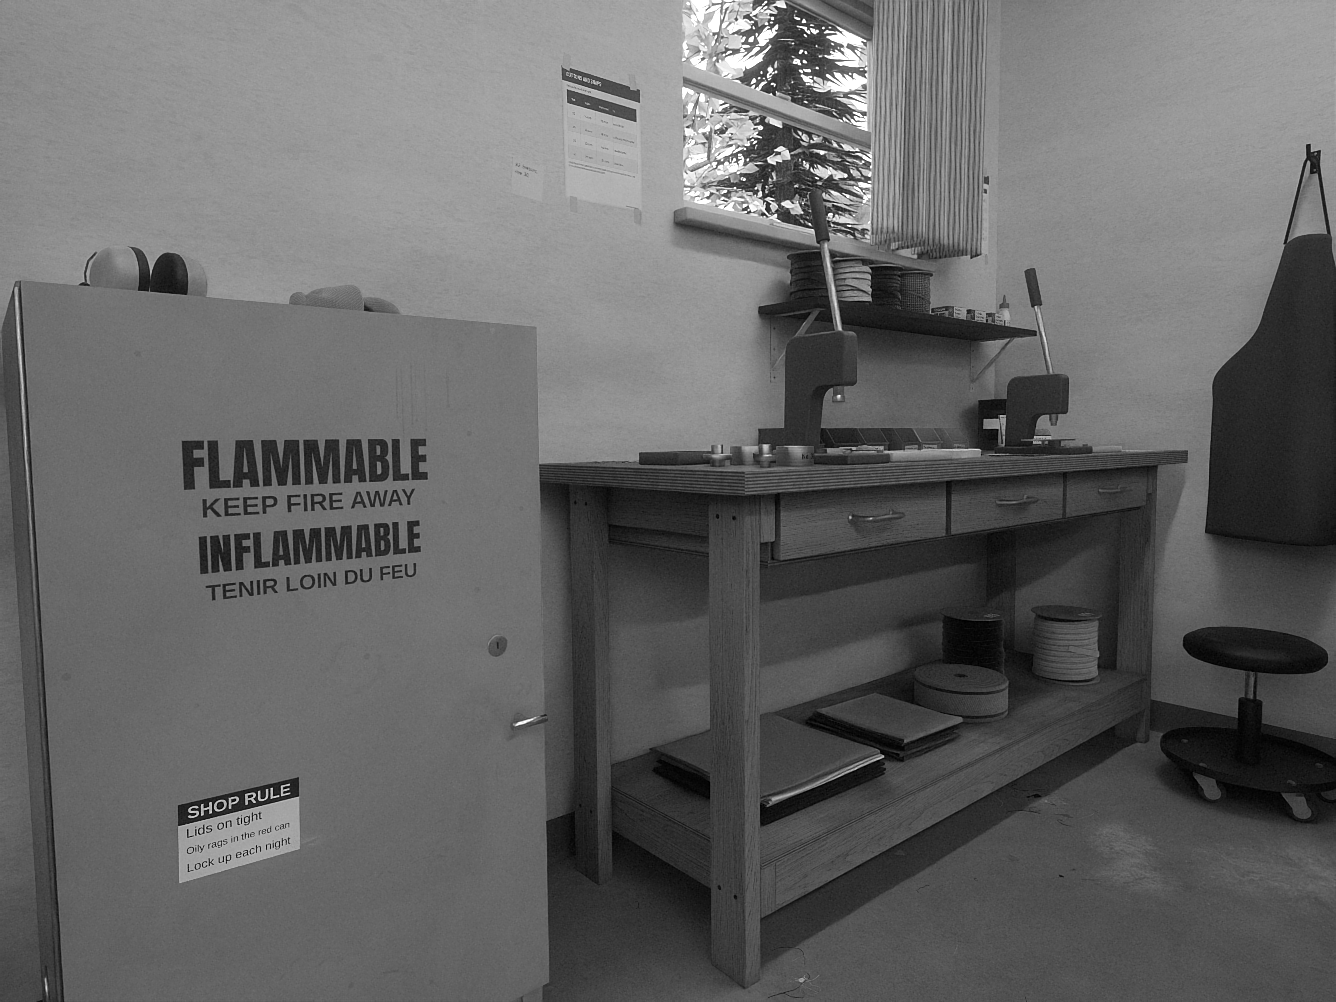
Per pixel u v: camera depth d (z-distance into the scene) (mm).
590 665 1751
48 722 854
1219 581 2503
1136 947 1542
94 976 890
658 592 2037
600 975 1477
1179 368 2556
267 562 982
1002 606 2881
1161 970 1475
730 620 1418
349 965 1068
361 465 1048
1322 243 2167
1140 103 2603
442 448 1118
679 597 2082
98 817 886
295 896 1021
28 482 842
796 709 2258
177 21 1334
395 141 1569
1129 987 1431
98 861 887
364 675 1063
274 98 1431
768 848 1498
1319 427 2183
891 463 1592
